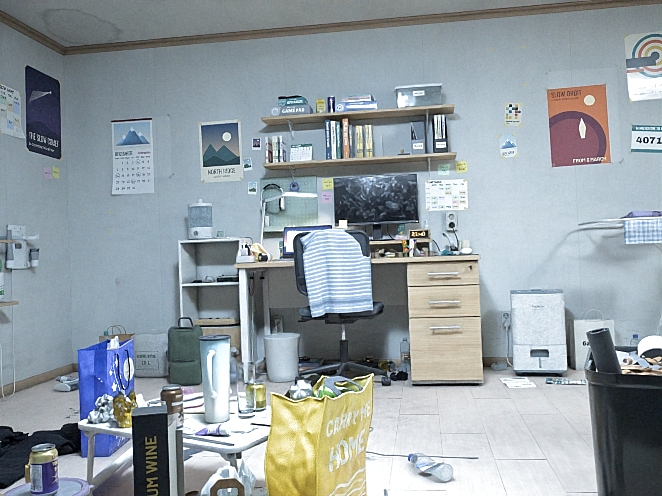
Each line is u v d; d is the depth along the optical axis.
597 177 4.036
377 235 4.139
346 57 4.269
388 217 4.073
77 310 4.521
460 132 4.159
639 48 4.007
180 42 4.420
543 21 4.092
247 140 4.359
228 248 4.351
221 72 4.390
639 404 1.301
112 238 4.489
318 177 4.287
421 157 4.018
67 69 4.550
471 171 4.146
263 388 2.052
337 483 1.675
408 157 4.001
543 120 4.086
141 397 2.065
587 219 4.042
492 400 3.202
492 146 4.129
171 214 4.430
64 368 4.395
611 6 4.024
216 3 3.839
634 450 1.310
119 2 3.769
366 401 1.838
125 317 4.470
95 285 4.503
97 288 4.501
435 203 4.175
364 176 4.115
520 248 4.098
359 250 3.504
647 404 1.295
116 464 2.246
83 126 4.528
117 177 4.485
